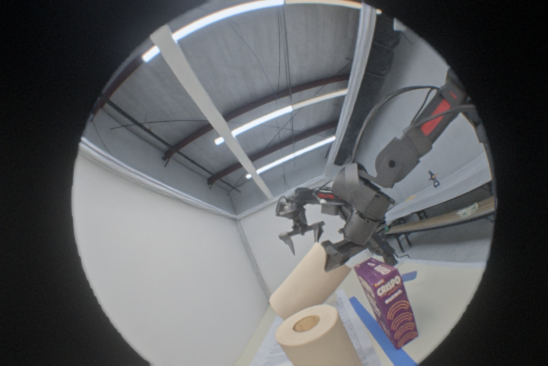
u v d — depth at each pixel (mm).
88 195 154
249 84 1773
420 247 1743
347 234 276
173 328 240
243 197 4728
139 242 291
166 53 140
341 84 2384
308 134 3593
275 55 1458
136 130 1375
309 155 4864
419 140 169
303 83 2134
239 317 546
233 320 496
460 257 808
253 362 319
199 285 447
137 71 730
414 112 1801
